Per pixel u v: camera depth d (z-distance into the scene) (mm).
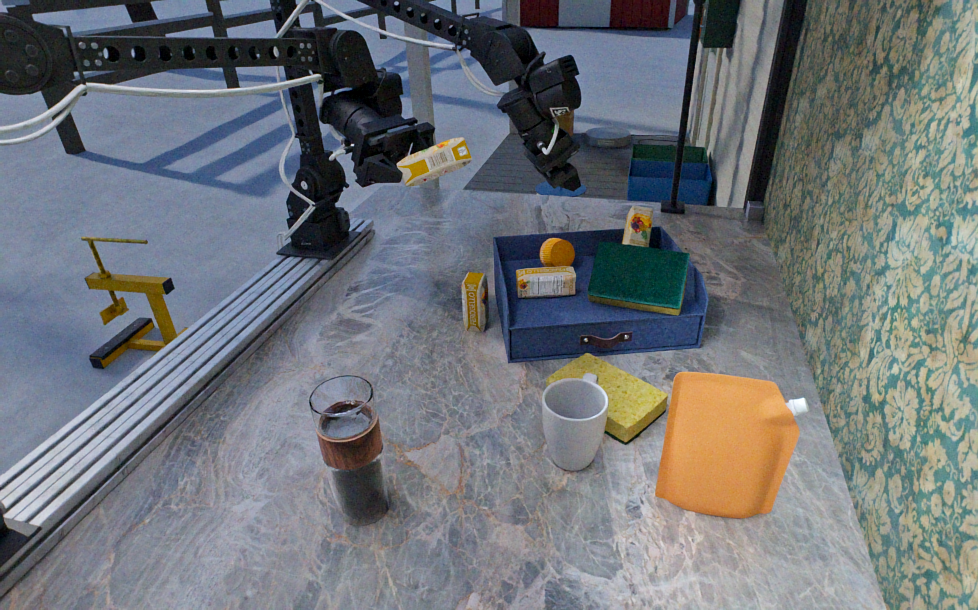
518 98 871
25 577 668
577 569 652
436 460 801
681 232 1406
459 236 1430
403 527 709
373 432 656
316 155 1188
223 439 851
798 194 1132
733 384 623
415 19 915
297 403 914
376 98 874
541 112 865
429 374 966
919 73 659
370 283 1241
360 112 843
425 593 634
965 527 481
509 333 953
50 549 699
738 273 1222
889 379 651
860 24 876
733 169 2502
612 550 671
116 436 805
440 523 712
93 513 743
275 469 797
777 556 655
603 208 1551
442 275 1260
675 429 667
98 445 793
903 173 672
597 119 5726
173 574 664
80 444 794
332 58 799
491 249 1361
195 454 826
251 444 840
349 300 1183
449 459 802
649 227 1099
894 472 614
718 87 3350
